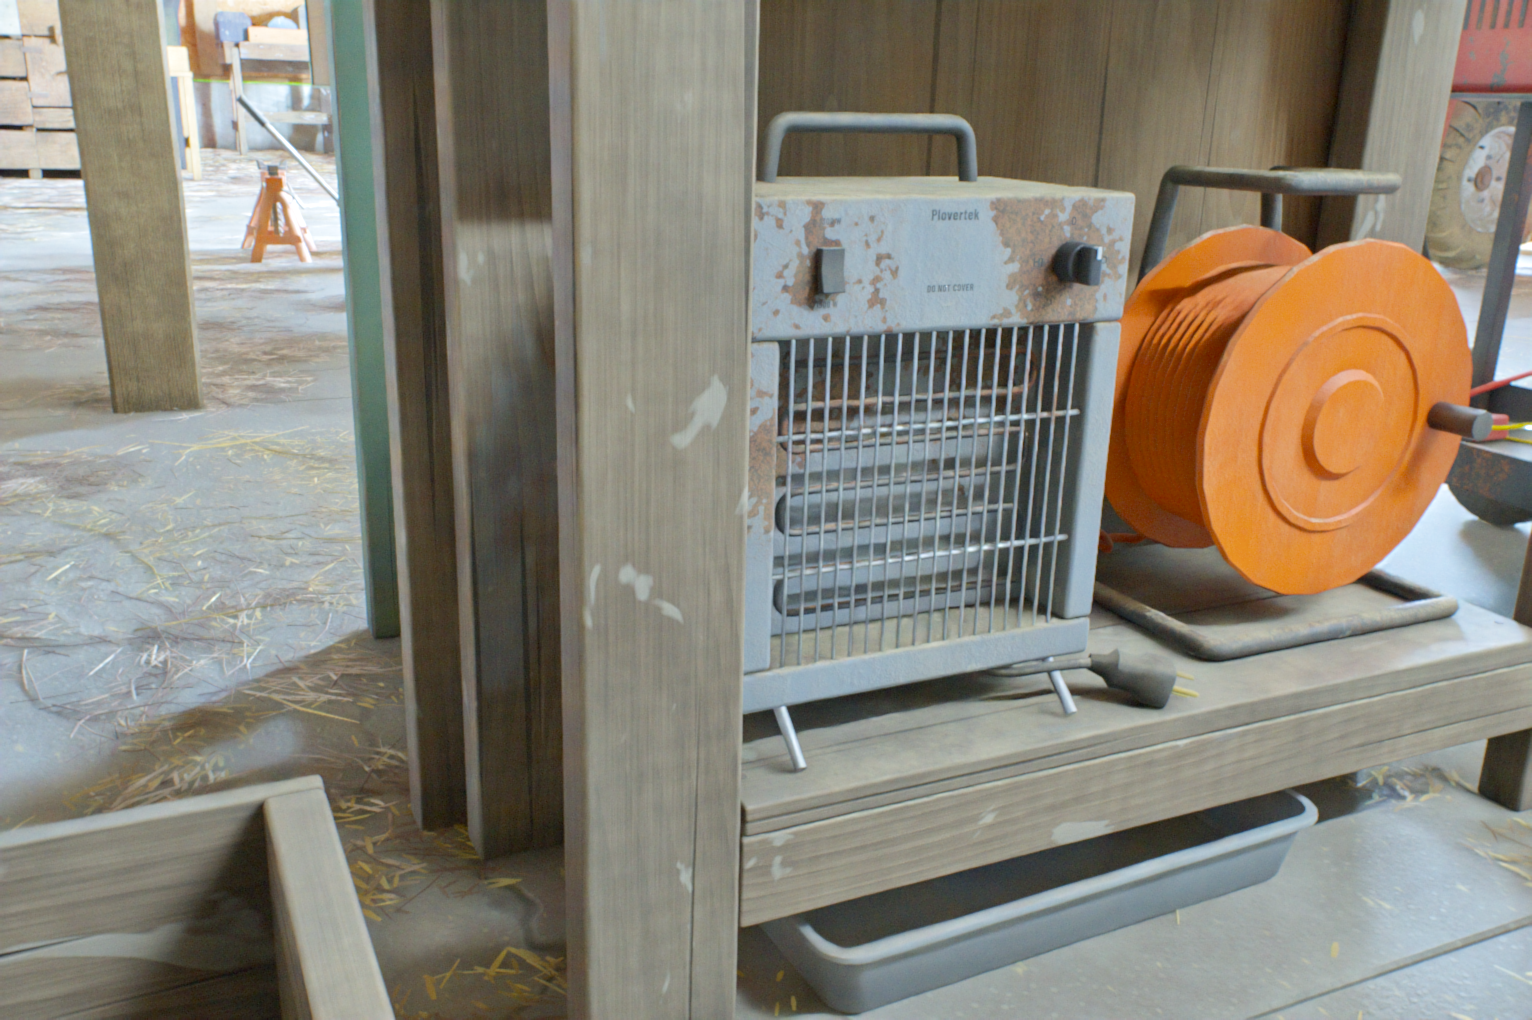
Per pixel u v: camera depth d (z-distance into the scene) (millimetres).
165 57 2023
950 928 784
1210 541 1090
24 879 405
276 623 1335
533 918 875
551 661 914
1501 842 1003
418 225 847
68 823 411
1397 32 1083
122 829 413
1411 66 1100
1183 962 851
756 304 692
